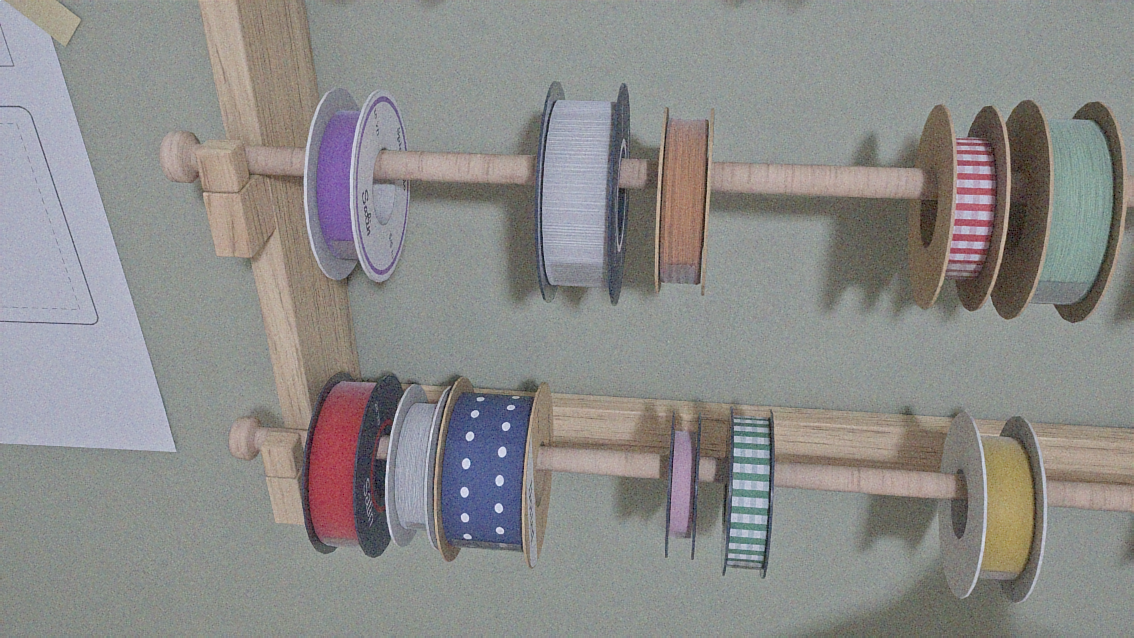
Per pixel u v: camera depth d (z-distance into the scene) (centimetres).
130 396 63.2
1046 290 39.7
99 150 54.7
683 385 57.8
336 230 42.3
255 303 58.6
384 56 50.0
